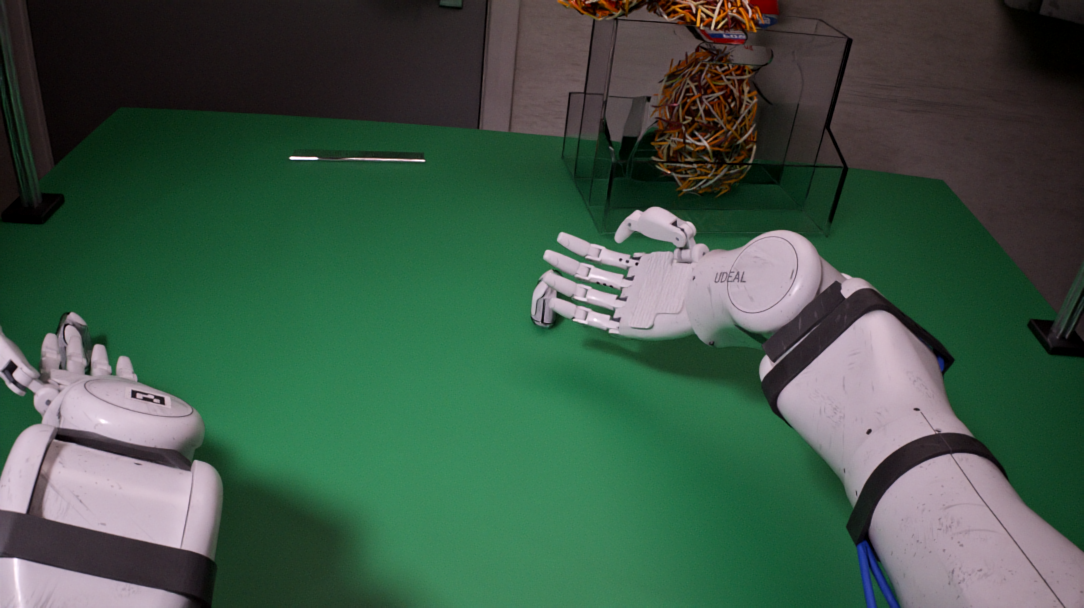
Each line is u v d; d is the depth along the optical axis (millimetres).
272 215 996
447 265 938
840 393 487
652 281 709
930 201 1229
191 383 732
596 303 752
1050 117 1470
